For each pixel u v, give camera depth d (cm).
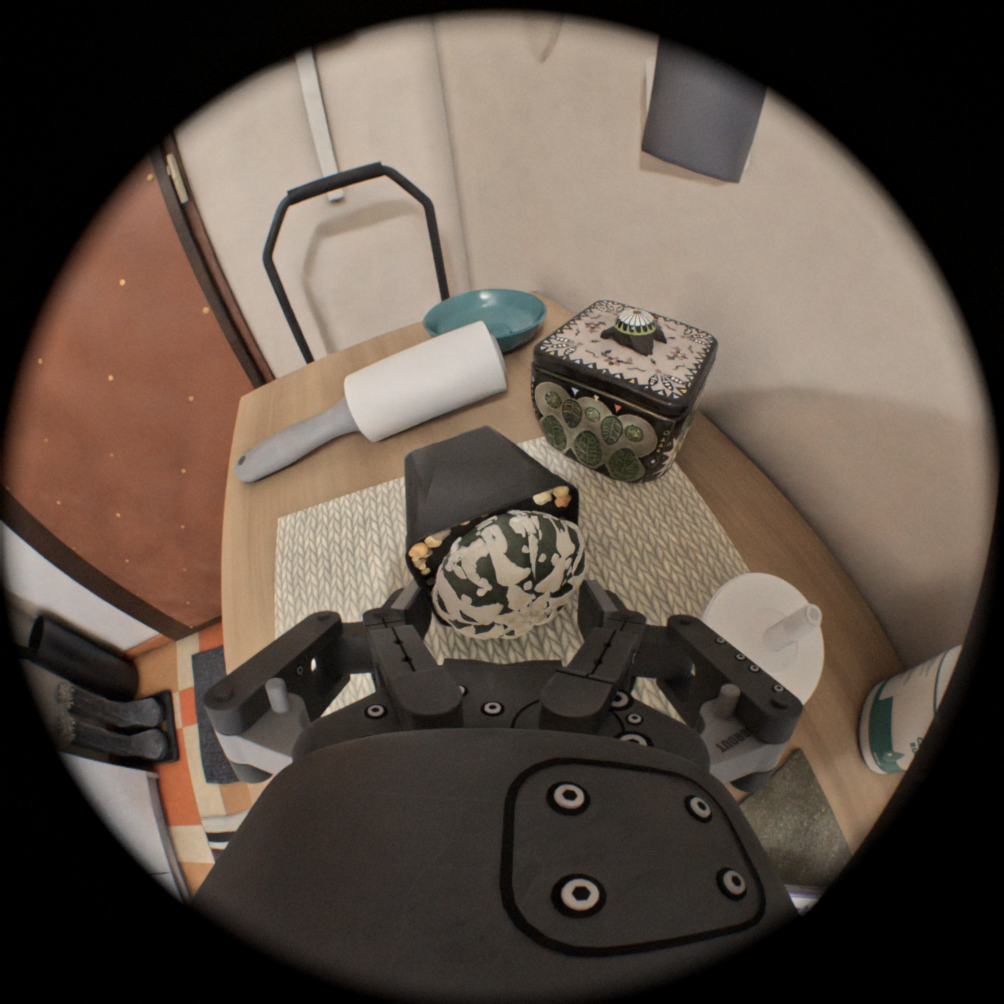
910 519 11.6
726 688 6.9
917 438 10.0
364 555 20.2
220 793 64.8
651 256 22.6
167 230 27.0
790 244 12.3
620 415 17.4
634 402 16.5
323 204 39.3
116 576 61.3
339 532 21.2
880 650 13.3
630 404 16.7
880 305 9.2
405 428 24.5
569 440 21.1
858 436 13.8
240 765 5.8
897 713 8.7
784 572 17.4
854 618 14.9
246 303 45.2
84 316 25.7
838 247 9.7
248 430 29.5
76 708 48.5
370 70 23.6
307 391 31.7
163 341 38.3
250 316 47.3
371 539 20.7
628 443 18.3
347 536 21.0
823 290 12.0
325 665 10.5
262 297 46.0
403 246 50.8
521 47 15.5
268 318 49.3
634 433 17.6
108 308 28.3
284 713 7.0
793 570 17.4
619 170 19.5
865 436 13.3
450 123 34.7
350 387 21.9
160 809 56.3
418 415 23.3
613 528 19.8
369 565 19.8
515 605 12.8
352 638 10.7
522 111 22.8
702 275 19.4
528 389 28.1
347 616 18.1
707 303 20.4
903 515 12.0
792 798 10.2
